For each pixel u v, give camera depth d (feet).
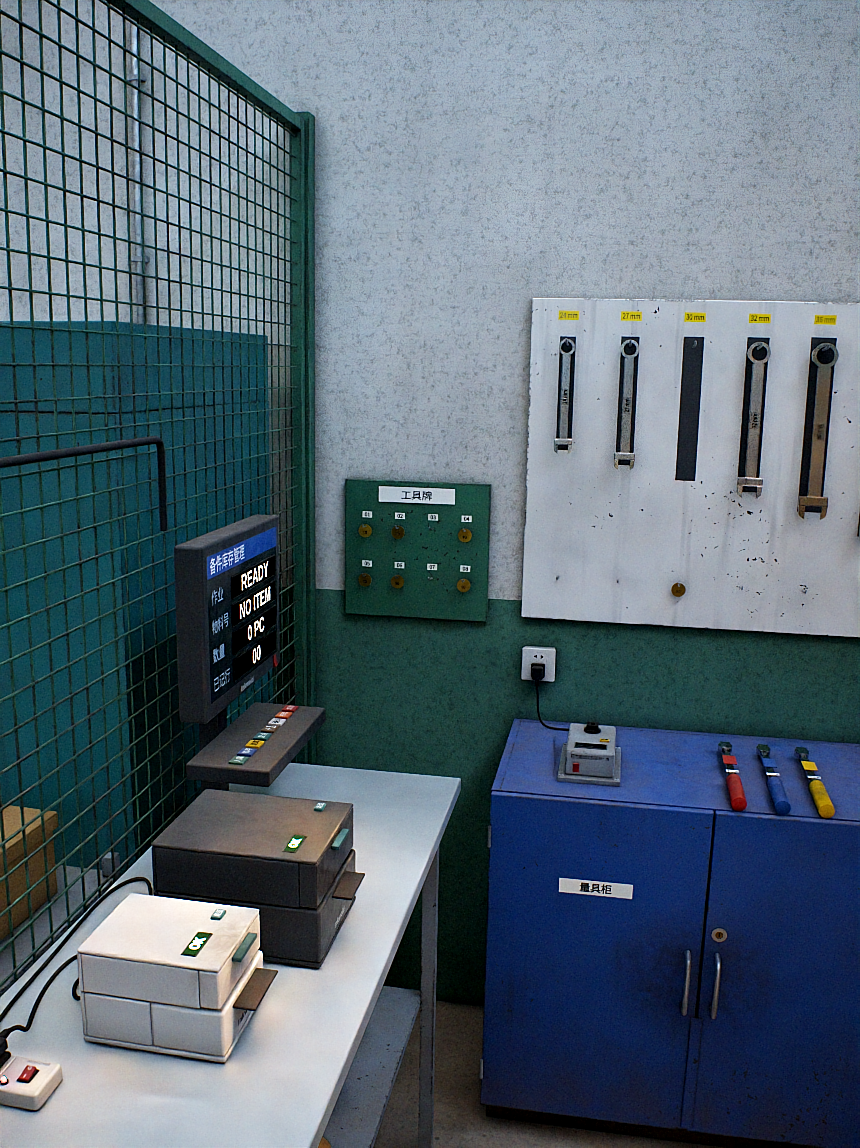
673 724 8.652
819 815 6.993
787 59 7.495
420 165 8.136
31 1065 3.859
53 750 6.322
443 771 9.120
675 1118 7.547
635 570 8.385
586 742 7.686
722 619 8.333
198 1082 3.927
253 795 5.280
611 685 8.685
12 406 5.918
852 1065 7.207
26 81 8.585
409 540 8.693
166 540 6.580
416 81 8.013
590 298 8.099
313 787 6.773
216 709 5.668
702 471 8.133
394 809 6.459
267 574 6.359
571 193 7.969
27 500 6.018
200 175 6.294
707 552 8.250
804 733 8.463
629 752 8.123
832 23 7.389
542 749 8.160
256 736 6.087
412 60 7.987
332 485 8.790
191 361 6.802
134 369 6.011
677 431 8.108
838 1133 7.331
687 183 7.798
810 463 7.841
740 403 7.978
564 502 8.383
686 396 8.041
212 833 4.838
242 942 4.184
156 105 8.424
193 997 3.982
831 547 8.063
